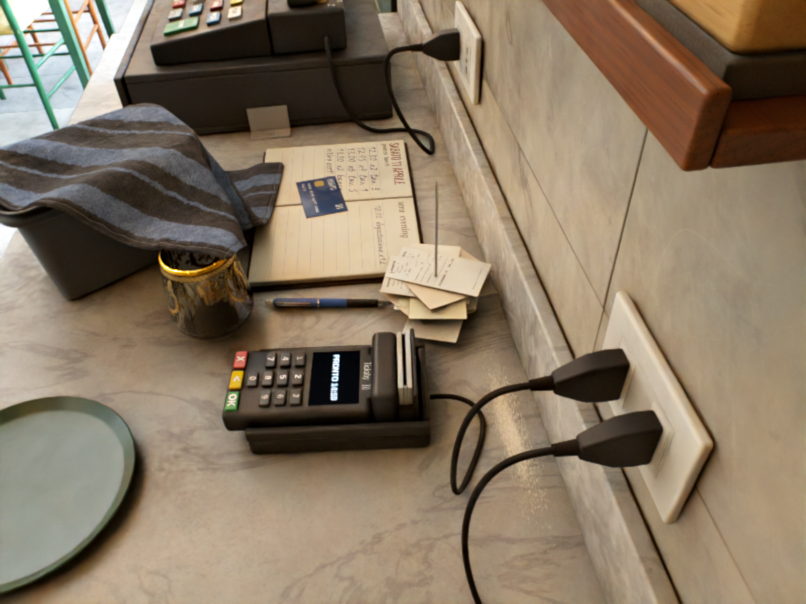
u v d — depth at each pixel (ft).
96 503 1.807
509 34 2.077
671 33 0.664
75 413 2.026
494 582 1.632
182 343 2.261
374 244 2.575
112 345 2.262
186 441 1.964
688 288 1.152
